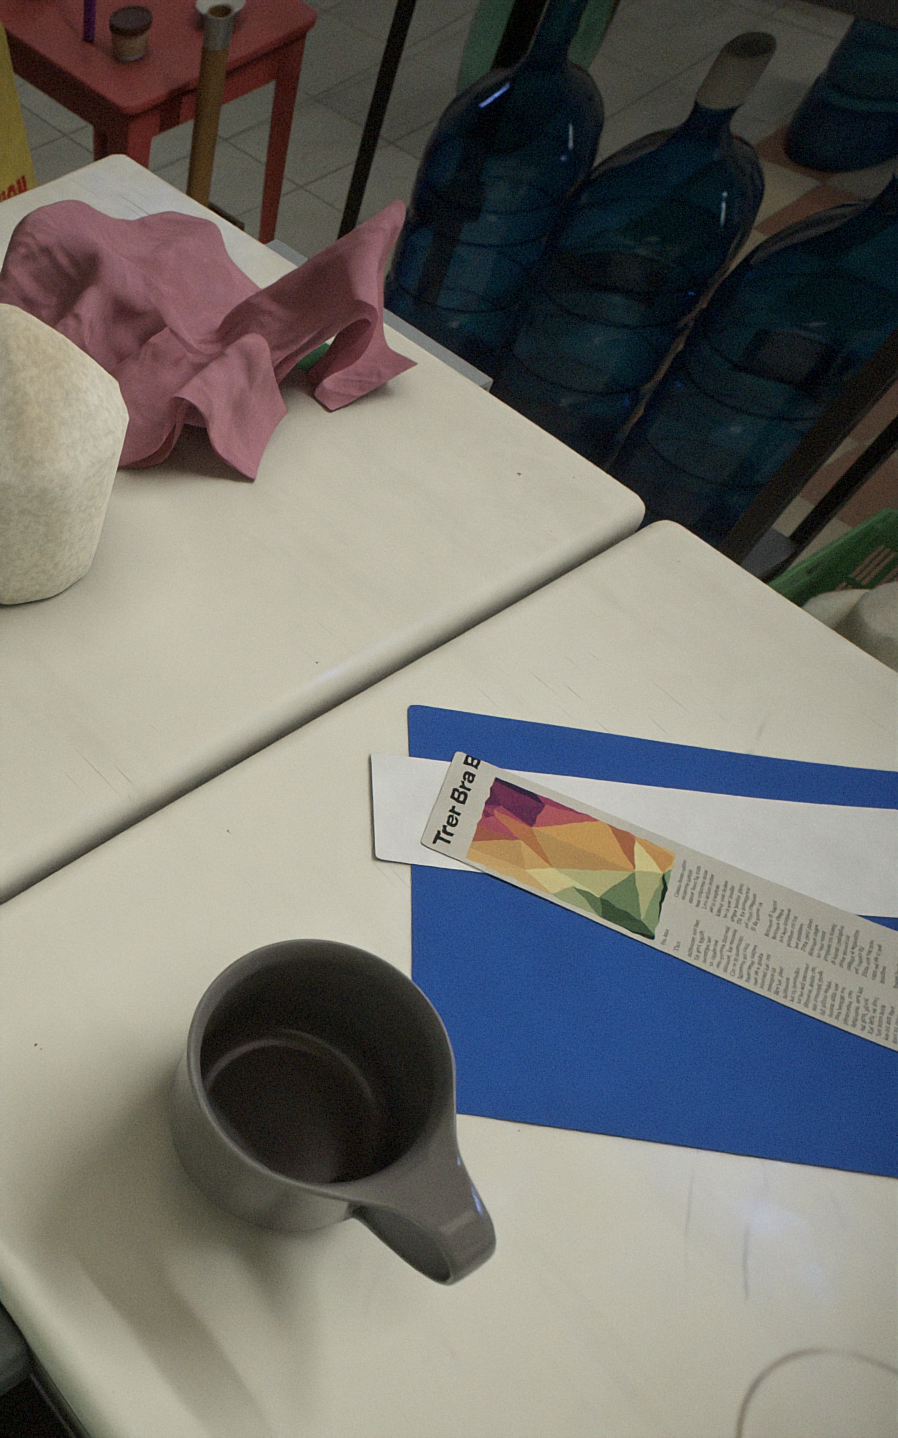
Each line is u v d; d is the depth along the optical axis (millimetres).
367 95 2304
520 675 460
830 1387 328
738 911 402
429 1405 337
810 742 437
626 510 505
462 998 395
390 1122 364
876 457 1372
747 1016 384
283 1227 346
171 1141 381
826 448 1175
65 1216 372
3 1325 383
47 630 485
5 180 1433
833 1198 354
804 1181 357
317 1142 370
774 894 404
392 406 546
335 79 2343
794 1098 369
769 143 2088
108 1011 403
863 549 1424
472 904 412
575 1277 350
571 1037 385
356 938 409
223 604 487
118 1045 397
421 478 519
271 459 531
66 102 1599
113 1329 355
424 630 477
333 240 2075
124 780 446
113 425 418
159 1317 356
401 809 432
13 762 454
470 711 453
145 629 482
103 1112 387
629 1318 343
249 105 2324
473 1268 281
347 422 541
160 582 495
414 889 416
